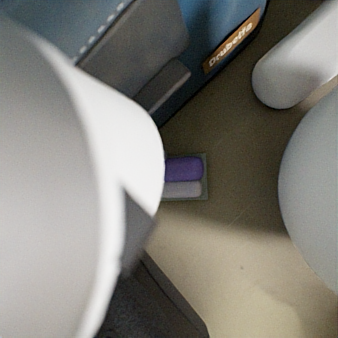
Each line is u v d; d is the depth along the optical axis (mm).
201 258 176
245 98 178
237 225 169
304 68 139
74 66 94
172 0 94
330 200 72
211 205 177
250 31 159
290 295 153
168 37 108
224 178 176
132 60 106
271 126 169
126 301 122
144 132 69
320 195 76
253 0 137
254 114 174
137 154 63
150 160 70
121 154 55
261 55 177
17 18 104
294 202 89
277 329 153
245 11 142
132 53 102
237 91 180
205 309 170
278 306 154
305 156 85
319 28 130
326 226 75
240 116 177
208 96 188
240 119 177
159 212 192
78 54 92
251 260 163
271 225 161
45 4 98
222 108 183
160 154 79
